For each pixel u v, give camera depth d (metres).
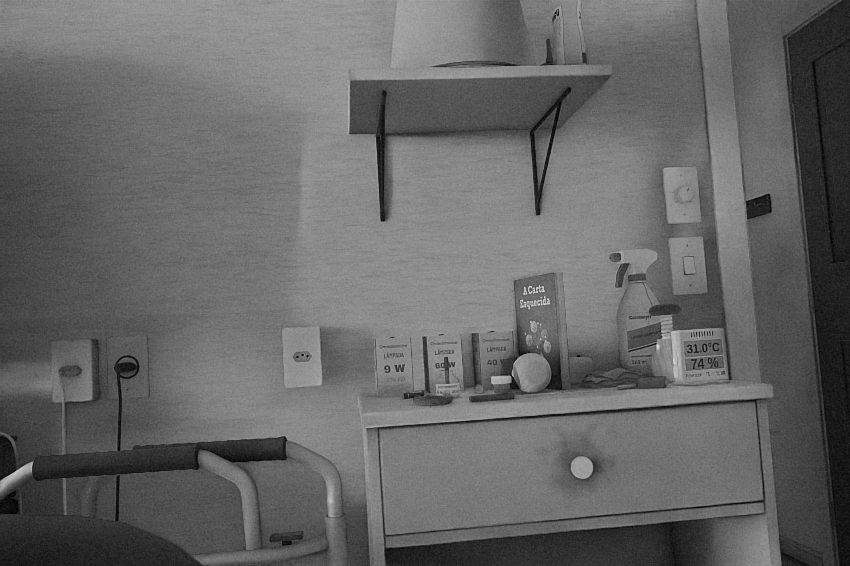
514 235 1.430
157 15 1.385
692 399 1.059
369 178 1.406
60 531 0.103
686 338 1.136
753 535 1.109
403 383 1.266
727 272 1.461
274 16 1.411
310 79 1.409
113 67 1.368
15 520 0.105
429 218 1.413
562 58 1.216
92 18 1.371
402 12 1.219
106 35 1.372
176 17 1.389
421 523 1.011
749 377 1.449
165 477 1.320
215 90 1.386
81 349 1.287
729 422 1.073
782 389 2.909
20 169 1.335
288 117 1.398
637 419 1.058
